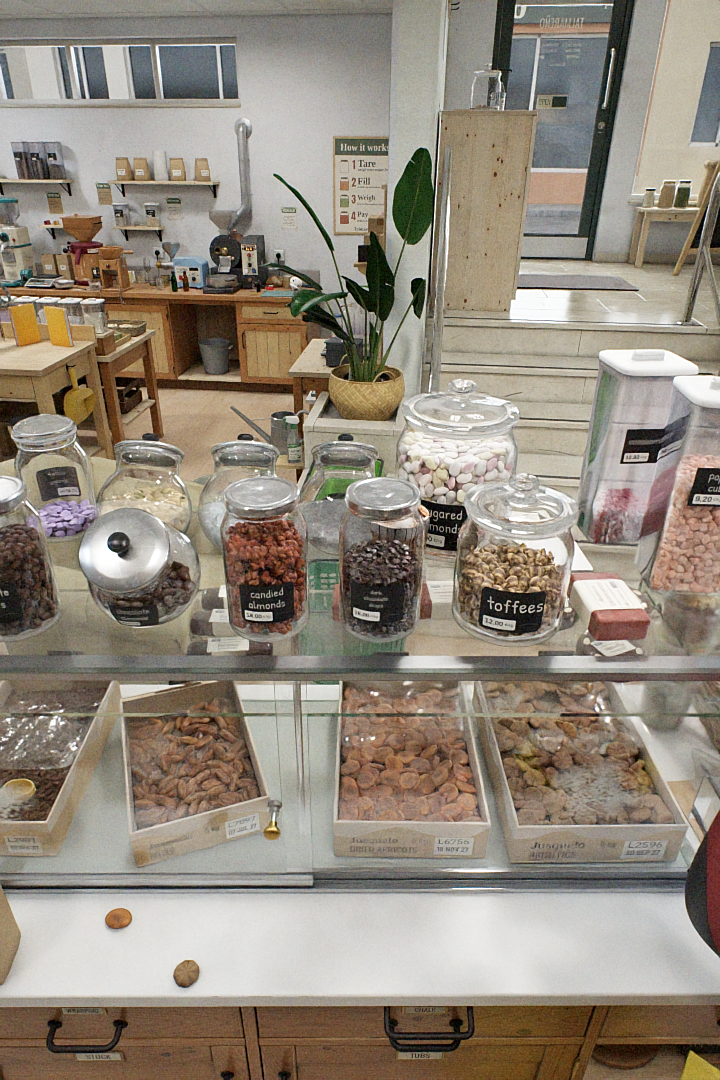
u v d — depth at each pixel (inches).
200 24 209.36
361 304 117.44
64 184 236.69
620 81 206.10
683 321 142.36
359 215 229.57
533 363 141.56
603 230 223.08
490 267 149.38
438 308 110.42
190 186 232.02
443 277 114.00
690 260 223.71
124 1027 40.75
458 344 148.46
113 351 166.70
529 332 145.40
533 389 140.69
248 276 229.28
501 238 146.31
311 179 226.40
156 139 226.31
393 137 117.42
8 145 232.82
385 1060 43.13
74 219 225.80
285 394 237.71
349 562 34.67
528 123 135.63
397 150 118.30
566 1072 44.00
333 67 210.51
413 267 127.23
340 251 236.20
